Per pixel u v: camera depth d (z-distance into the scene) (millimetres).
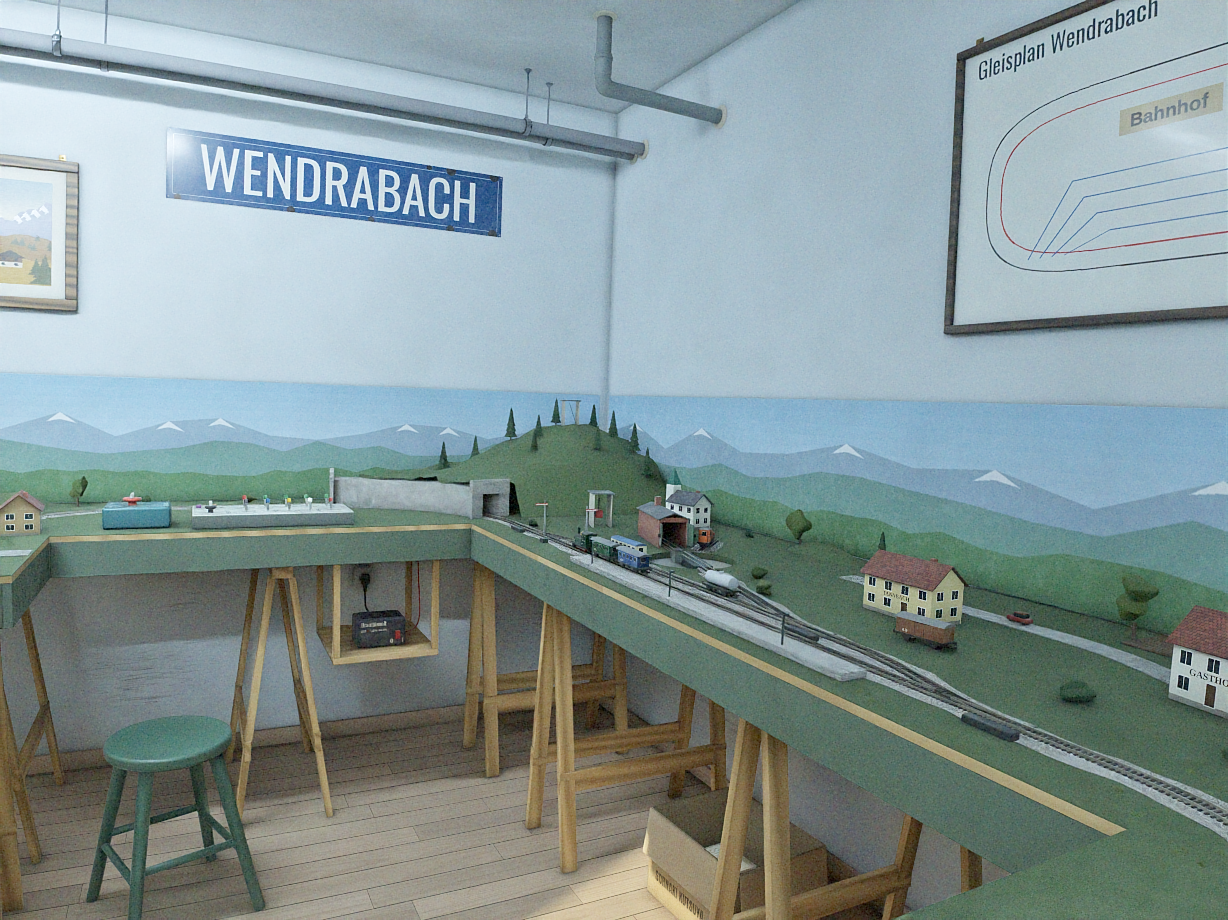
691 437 2950
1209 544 1428
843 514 2266
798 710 1200
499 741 3164
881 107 2142
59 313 2624
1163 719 1056
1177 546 1478
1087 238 1630
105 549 2124
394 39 2789
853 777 1099
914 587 1528
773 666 1252
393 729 3233
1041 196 1720
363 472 3108
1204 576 1435
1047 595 1716
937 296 1988
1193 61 1436
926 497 2008
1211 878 677
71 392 2649
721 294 2801
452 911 2079
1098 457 1616
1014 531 1788
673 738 2683
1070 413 1669
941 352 1979
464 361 3263
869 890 1810
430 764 2935
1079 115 1638
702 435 2887
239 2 2526
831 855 2302
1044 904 641
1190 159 1447
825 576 1943
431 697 3313
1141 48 1520
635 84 3134
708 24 2605
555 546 2216
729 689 1354
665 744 3110
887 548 2121
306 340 2986
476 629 2996
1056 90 1682
